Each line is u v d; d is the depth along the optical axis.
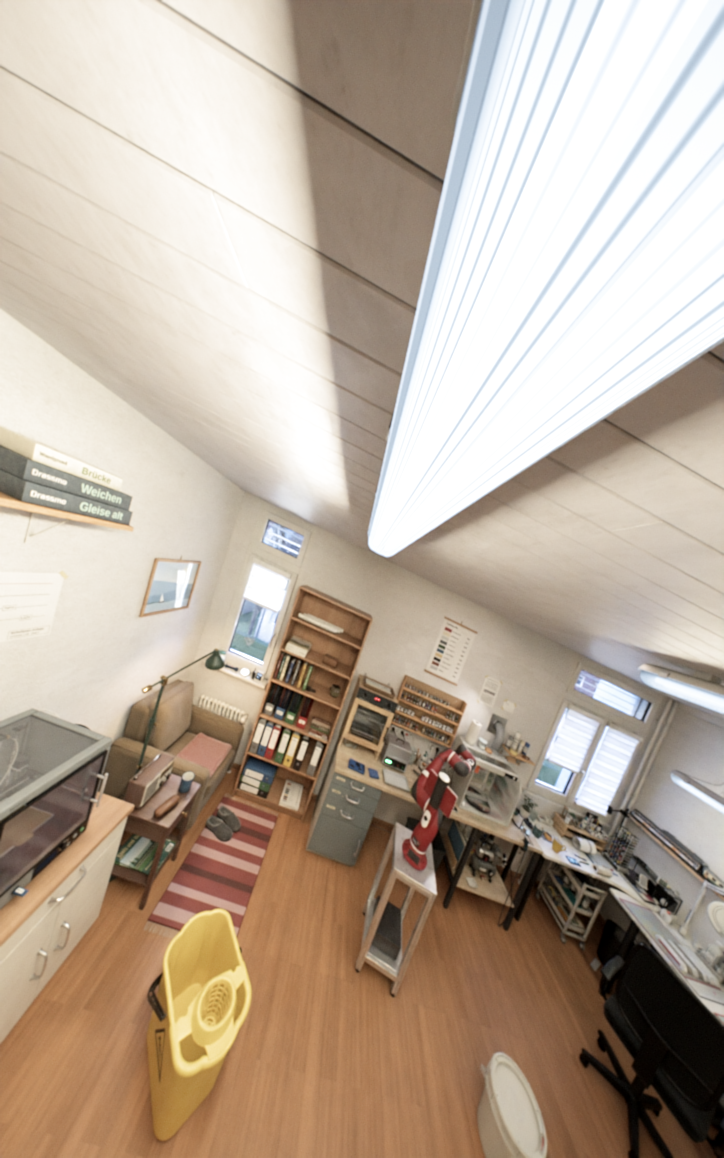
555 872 3.090
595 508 0.459
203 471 1.988
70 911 1.279
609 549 0.566
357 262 0.265
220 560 2.642
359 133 0.189
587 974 2.535
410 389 0.247
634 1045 1.726
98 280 0.480
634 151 0.075
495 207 0.103
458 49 0.144
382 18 0.146
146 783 1.645
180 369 0.675
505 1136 1.348
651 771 3.195
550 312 0.118
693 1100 1.490
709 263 0.088
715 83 0.063
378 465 0.686
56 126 0.270
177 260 0.360
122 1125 1.108
